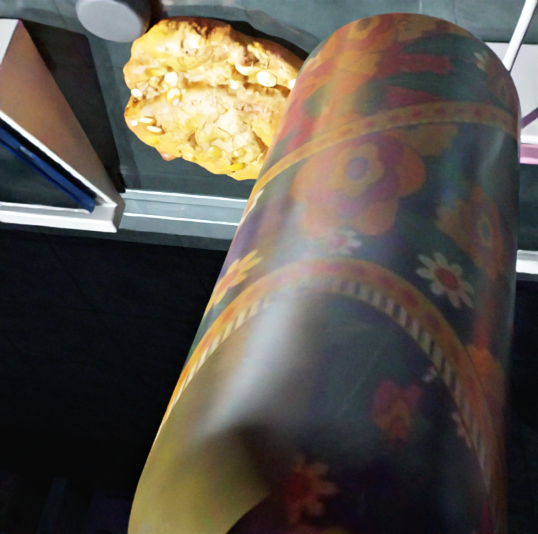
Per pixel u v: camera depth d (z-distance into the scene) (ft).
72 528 14.024
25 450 14.053
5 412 13.878
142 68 2.140
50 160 2.379
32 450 14.035
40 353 12.218
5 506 13.850
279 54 2.073
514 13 6.728
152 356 11.672
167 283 10.339
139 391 12.475
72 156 2.406
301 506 0.807
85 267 10.428
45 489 14.302
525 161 1.878
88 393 12.831
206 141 2.183
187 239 9.635
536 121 1.878
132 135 8.575
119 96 8.215
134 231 9.716
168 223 2.740
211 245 9.630
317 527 0.802
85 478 13.748
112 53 7.835
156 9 2.078
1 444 14.148
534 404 10.526
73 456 13.899
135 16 2.045
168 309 10.750
